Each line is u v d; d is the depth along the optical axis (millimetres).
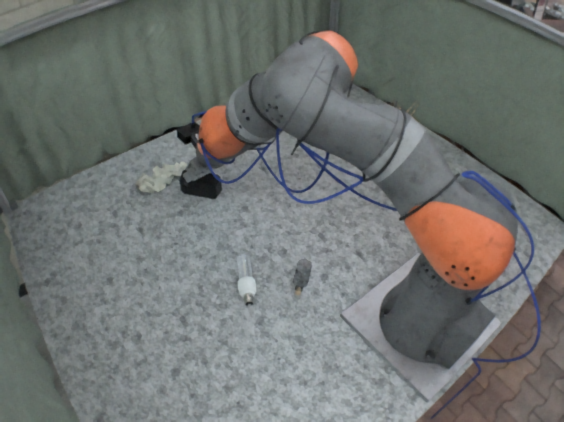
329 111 667
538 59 1118
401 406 868
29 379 666
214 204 1320
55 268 1125
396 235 1235
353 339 996
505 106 1304
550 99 1156
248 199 1337
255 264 1158
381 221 1275
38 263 1134
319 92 665
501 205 684
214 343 985
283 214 1293
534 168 1321
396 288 994
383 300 1040
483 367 1736
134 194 1349
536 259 1161
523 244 1205
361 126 676
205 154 1025
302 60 671
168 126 1605
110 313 1031
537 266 1142
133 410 850
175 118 1591
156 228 1245
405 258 1174
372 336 981
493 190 706
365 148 692
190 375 922
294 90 661
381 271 1142
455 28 1325
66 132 1315
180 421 840
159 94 1489
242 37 1565
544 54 1094
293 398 888
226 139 1005
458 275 674
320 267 1152
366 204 1326
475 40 1288
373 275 1133
